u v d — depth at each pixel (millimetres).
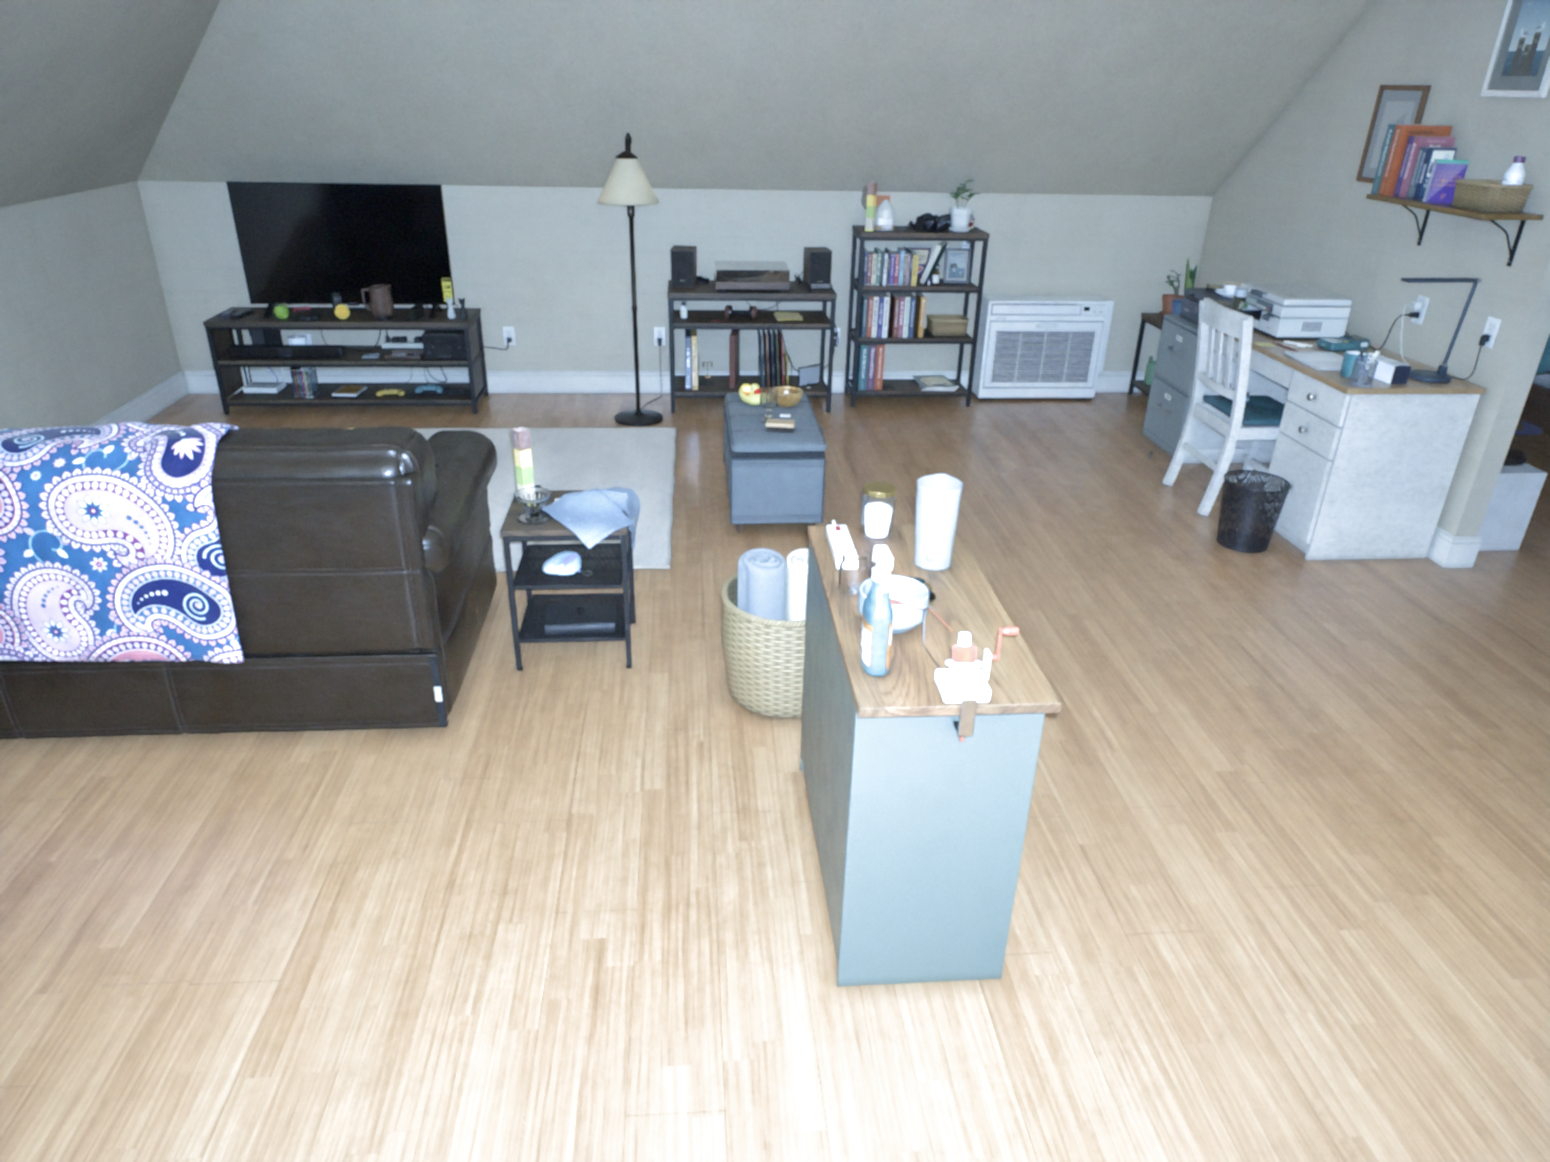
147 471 2642
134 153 5265
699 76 5026
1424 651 3660
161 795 2795
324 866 2560
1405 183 4246
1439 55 4301
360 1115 1955
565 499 3370
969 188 5999
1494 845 2725
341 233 5633
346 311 5688
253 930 2366
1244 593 4049
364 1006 2182
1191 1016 2203
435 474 2938
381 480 2703
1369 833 2758
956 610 2237
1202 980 2293
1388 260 4632
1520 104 3889
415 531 2758
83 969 2254
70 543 2673
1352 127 4867
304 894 2472
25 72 3683
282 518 2715
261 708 2964
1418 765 3041
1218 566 4272
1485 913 2498
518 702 3242
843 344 6381
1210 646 3660
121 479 2629
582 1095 2003
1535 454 5686
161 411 5861
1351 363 4113
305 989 2218
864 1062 2083
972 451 5530
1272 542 4509
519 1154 1891
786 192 5960
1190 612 3893
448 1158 1881
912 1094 2020
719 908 2460
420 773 2906
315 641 2887
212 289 5947
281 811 2745
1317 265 5153
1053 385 6386
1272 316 4745
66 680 2877
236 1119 1942
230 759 2946
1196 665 3538
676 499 4816
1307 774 2989
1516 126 3910
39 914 2397
